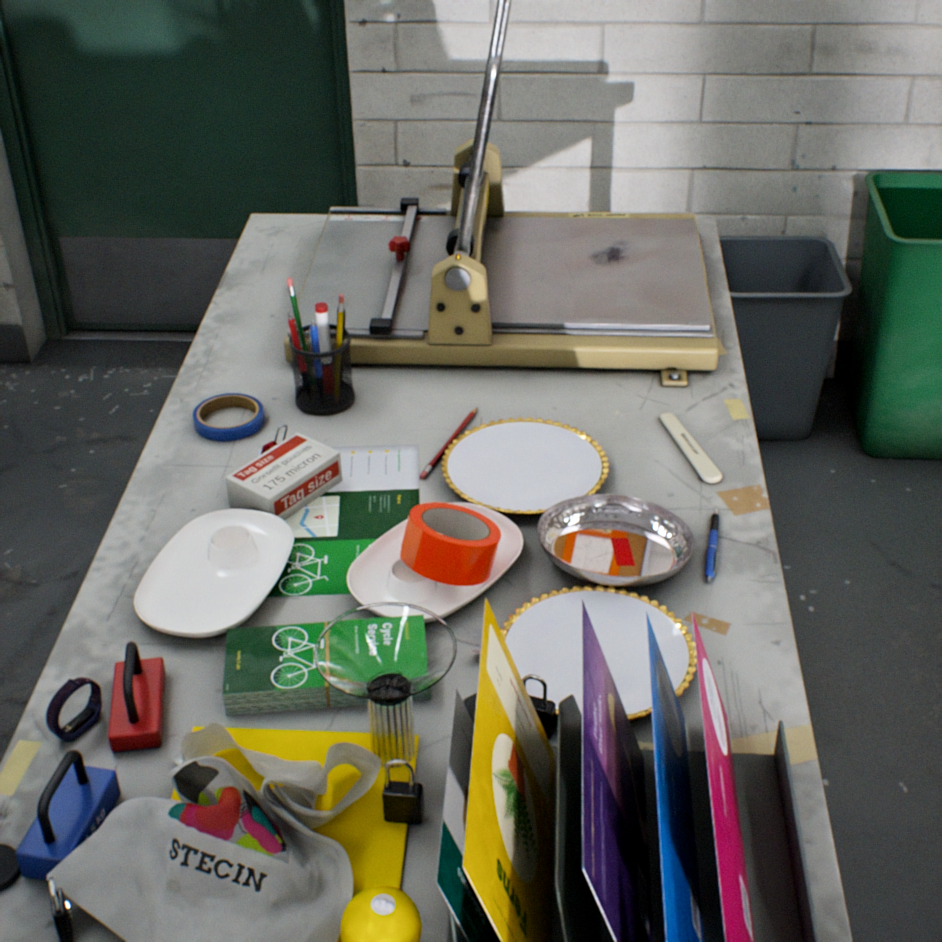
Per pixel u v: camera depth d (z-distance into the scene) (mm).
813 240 3179
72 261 3567
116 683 1407
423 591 1523
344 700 1405
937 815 2297
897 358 2980
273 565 1582
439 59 3028
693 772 1321
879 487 3056
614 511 1661
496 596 1546
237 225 3478
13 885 1232
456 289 1869
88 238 3525
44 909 1211
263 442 1807
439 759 1347
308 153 3355
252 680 1399
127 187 3438
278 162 3373
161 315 3642
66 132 3364
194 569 1582
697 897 1188
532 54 3008
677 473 1735
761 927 1177
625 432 1813
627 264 2109
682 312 1982
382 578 1562
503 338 1937
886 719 2478
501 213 2258
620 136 3103
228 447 1799
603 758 1148
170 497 1710
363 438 1811
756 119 3059
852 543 2895
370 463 1764
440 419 1846
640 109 3064
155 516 1679
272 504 1636
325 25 3171
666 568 1568
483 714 1133
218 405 1872
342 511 1681
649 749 1354
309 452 1705
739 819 1267
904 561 2844
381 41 3013
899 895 2167
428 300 2024
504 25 1766
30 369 3533
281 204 3437
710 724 1226
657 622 1487
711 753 1183
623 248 2154
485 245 2170
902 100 3014
